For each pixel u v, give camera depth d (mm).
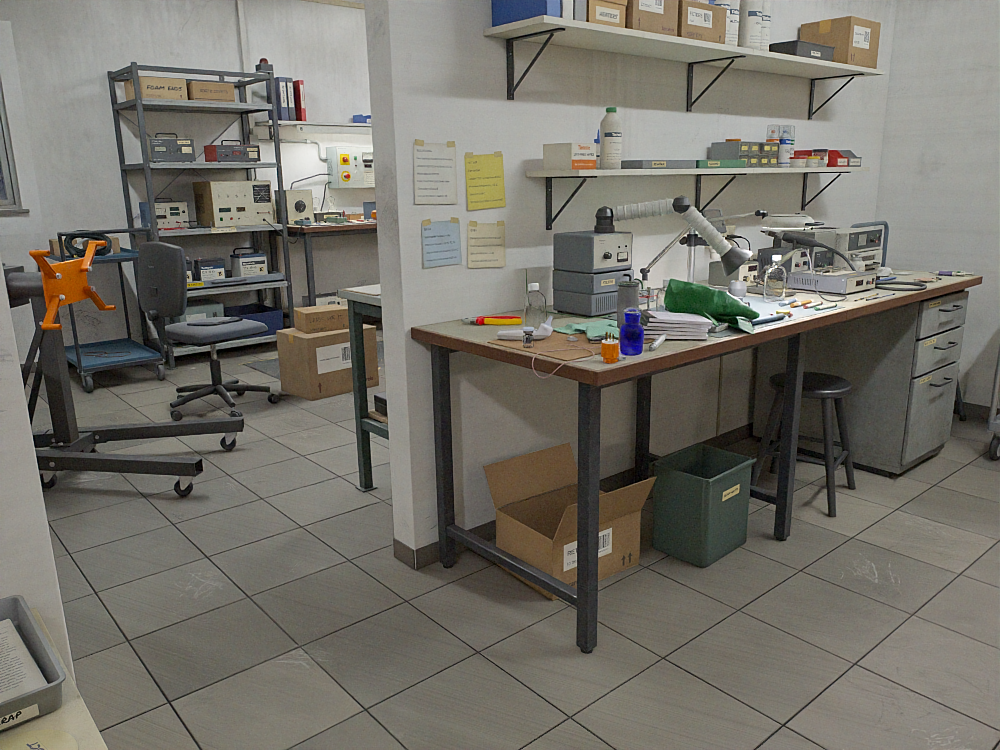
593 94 2595
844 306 2511
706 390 3343
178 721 1788
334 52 6054
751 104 3185
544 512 2563
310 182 6117
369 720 1781
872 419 3137
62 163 4995
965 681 1884
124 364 4684
